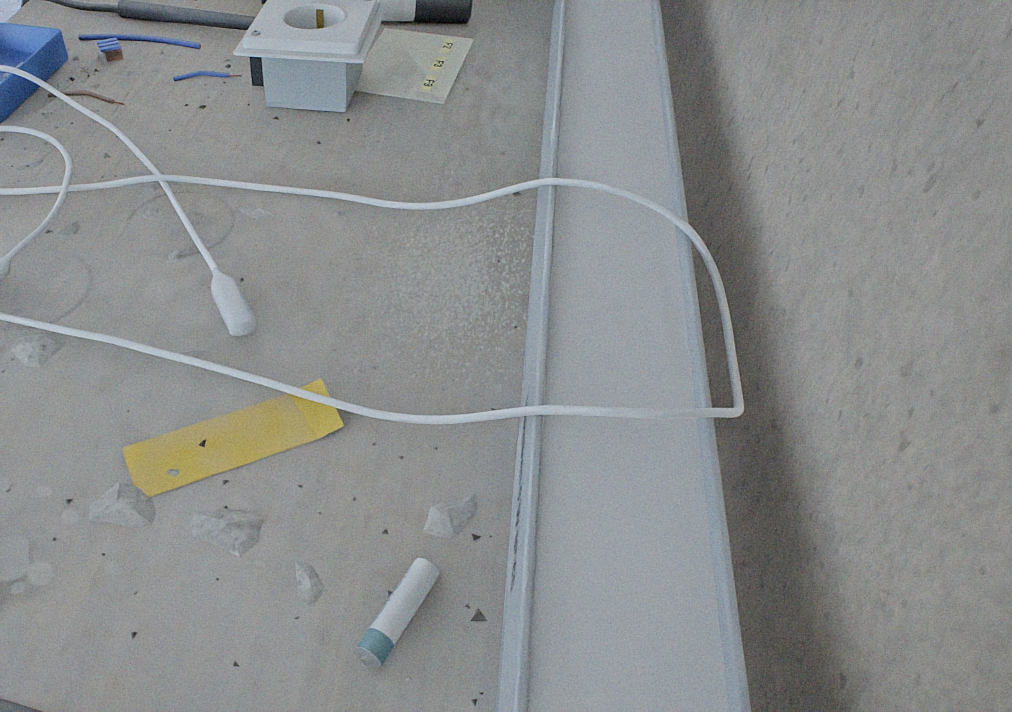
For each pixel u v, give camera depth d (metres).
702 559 0.245
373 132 0.477
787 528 0.284
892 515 0.223
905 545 0.214
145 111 0.504
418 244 0.403
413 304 0.370
